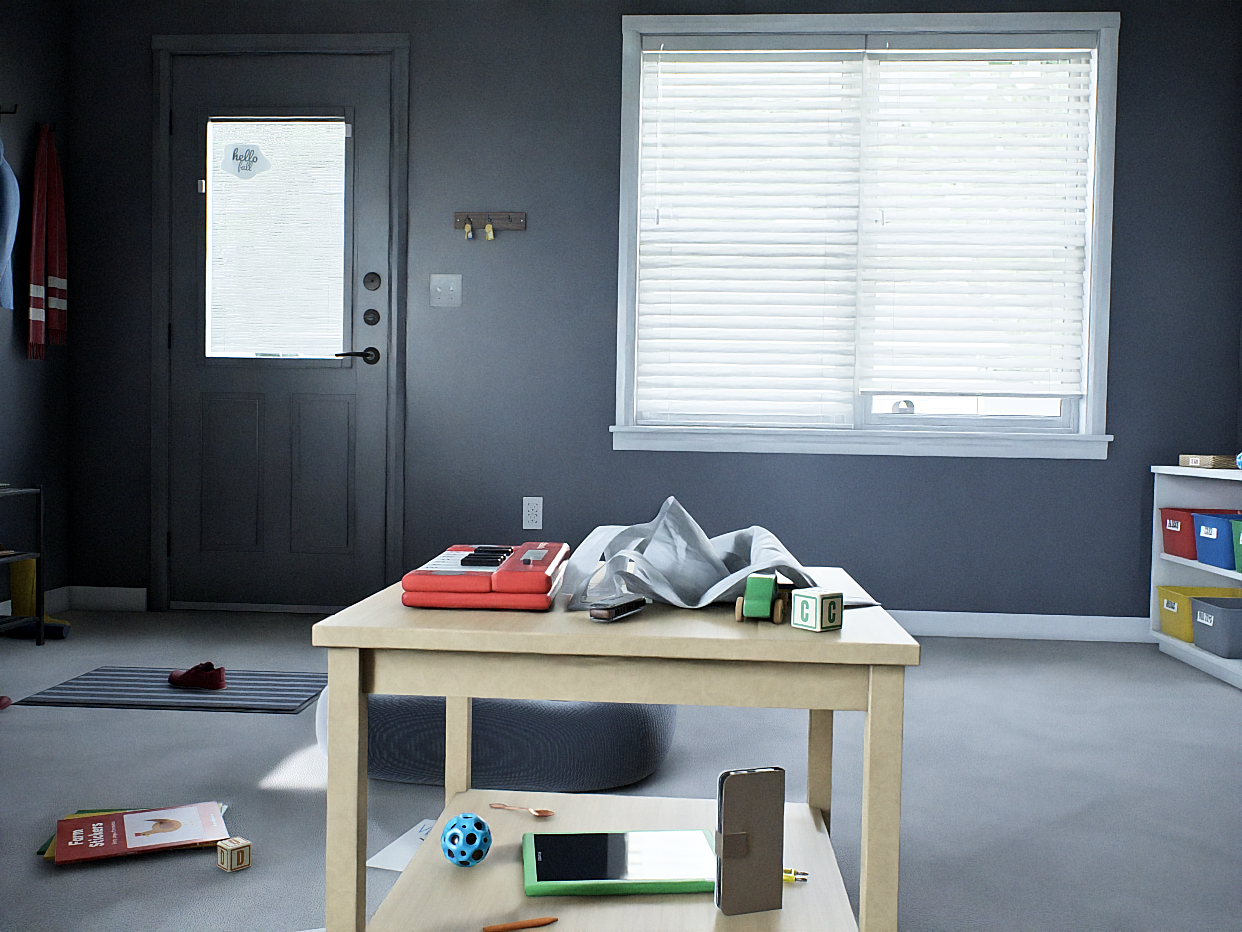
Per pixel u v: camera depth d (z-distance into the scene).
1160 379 3.884
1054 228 3.907
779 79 3.980
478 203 4.033
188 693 2.877
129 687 2.931
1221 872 1.837
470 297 4.046
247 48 4.060
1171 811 2.133
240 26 4.074
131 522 4.164
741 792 1.311
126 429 4.154
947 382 3.984
